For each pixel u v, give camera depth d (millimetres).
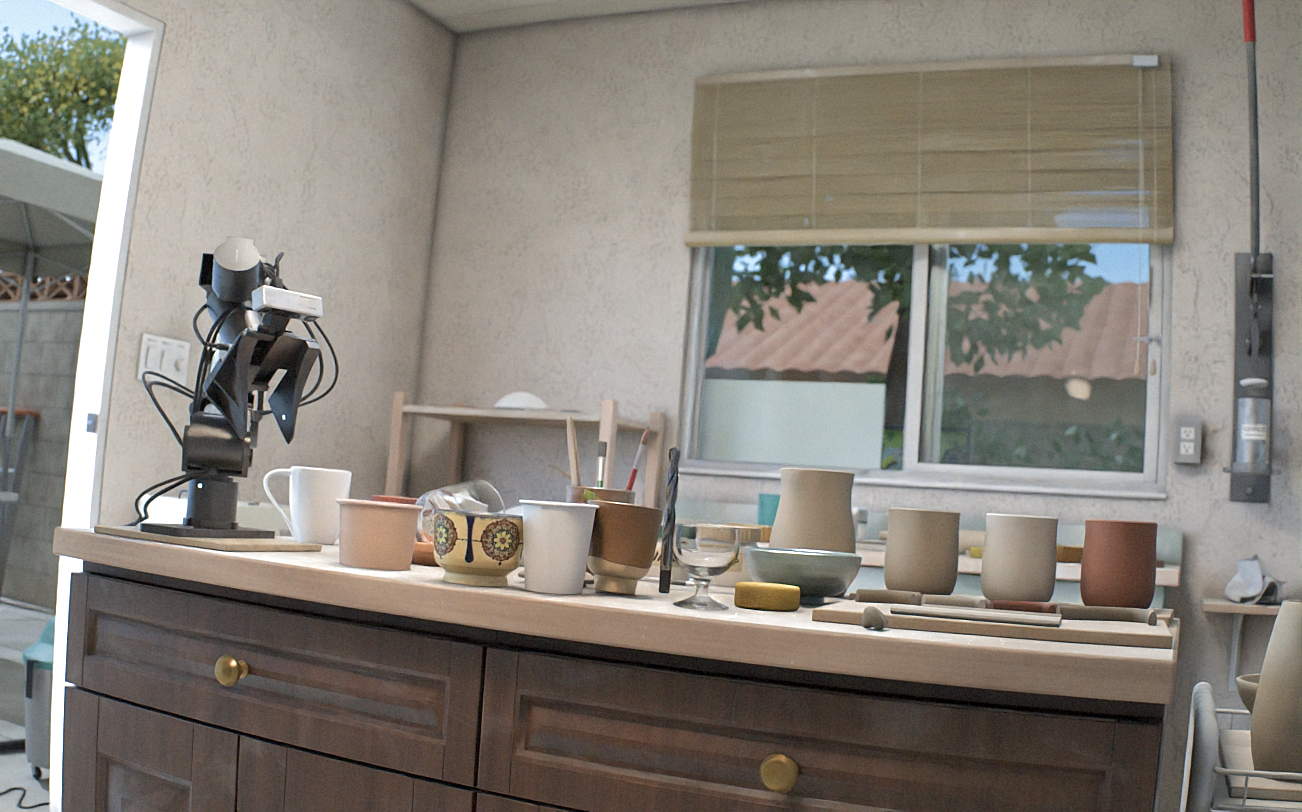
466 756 1167
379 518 1315
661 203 3777
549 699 1142
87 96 7685
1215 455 3028
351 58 3673
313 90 3519
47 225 6351
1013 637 1038
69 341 6997
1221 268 3078
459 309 4031
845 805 1018
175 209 3042
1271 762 1088
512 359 3923
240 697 1294
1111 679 914
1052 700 974
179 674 1344
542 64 4026
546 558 1203
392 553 1322
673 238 3745
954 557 1407
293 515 1702
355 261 3738
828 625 1069
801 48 3652
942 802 984
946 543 1399
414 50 3970
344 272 3691
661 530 1573
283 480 3460
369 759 1213
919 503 3336
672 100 3808
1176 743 2968
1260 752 1102
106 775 1380
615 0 3816
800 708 1041
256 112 3302
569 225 3901
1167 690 895
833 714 1028
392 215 3902
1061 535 3131
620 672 1113
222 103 3177
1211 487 3022
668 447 3663
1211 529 3008
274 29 3347
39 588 6866
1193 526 3028
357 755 1220
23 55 7480
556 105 3981
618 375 3761
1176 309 3115
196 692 1321
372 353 3831
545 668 1145
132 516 2932
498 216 4016
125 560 1356
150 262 2970
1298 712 1074
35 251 6682
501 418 3567
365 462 3810
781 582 1289
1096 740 936
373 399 3842
